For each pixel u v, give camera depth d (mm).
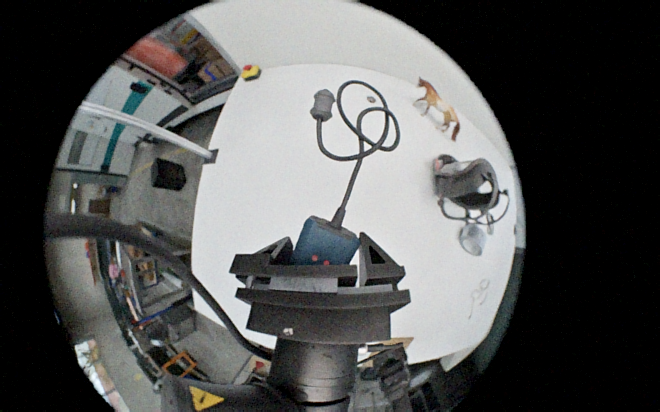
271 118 372
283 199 381
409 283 292
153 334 988
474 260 183
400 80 199
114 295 2440
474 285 174
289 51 245
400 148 271
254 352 71
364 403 997
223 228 444
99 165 732
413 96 202
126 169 1385
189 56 339
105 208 4424
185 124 1558
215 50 380
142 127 156
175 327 1254
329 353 53
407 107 229
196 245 490
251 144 398
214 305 63
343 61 246
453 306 219
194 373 1896
